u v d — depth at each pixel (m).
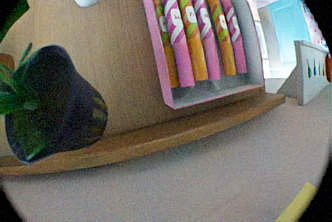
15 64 0.140
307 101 0.196
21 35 0.132
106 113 0.084
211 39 0.160
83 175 0.160
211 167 0.137
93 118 0.064
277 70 1.241
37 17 0.135
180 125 0.181
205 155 0.162
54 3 0.138
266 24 1.153
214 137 0.200
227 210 0.079
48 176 0.156
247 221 0.062
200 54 0.160
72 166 0.136
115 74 0.185
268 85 0.476
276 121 0.184
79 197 0.116
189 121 0.188
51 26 0.147
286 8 0.775
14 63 0.138
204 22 0.154
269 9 1.001
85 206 0.104
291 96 0.261
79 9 0.153
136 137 0.171
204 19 0.153
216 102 0.227
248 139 0.166
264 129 0.176
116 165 0.178
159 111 0.208
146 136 0.168
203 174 0.129
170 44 0.169
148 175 0.147
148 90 0.199
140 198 0.113
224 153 0.154
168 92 0.165
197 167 0.143
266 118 0.208
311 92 0.199
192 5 0.149
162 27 0.163
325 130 0.096
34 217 0.072
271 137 0.149
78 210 0.097
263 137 0.157
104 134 0.197
